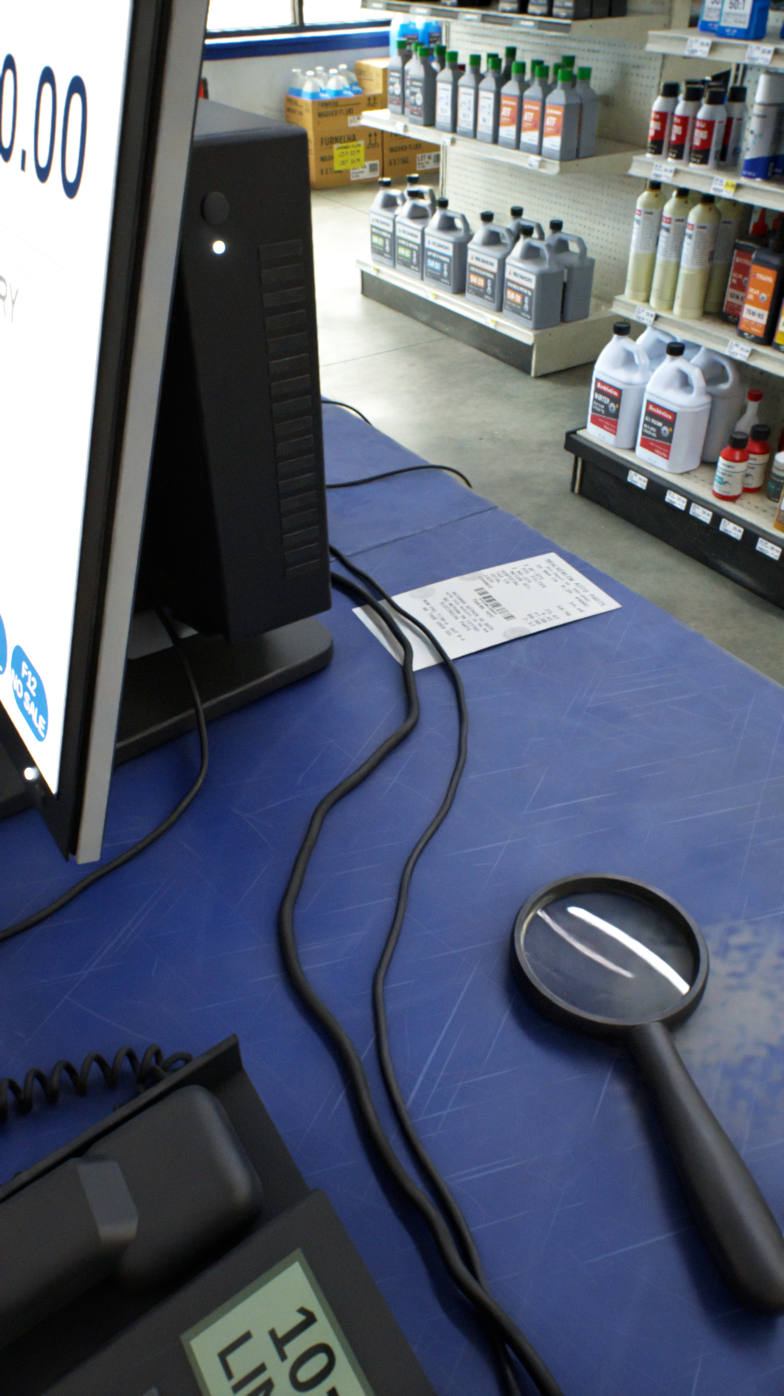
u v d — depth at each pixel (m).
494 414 3.447
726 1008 0.424
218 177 0.405
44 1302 0.273
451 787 0.525
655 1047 0.393
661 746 0.555
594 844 0.498
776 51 2.060
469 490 0.798
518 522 0.756
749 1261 0.328
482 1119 0.386
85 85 0.282
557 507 2.916
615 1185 0.366
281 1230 0.285
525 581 0.689
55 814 0.379
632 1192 0.364
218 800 0.524
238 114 0.440
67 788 0.364
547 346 3.656
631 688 0.596
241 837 0.503
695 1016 0.421
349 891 0.475
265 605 0.534
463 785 0.532
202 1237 0.287
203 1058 0.330
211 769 0.543
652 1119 0.385
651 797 0.524
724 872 0.483
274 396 0.471
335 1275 0.274
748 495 2.536
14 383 0.360
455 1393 0.315
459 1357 0.323
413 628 0.646
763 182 2.219
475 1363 0.321
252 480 0.489
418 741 0.560
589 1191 0.364
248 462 0.483
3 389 0.371
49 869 0.487
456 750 0.554
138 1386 0.266
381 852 0.495
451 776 0.537
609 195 3.675
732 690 0.594
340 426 0.896
